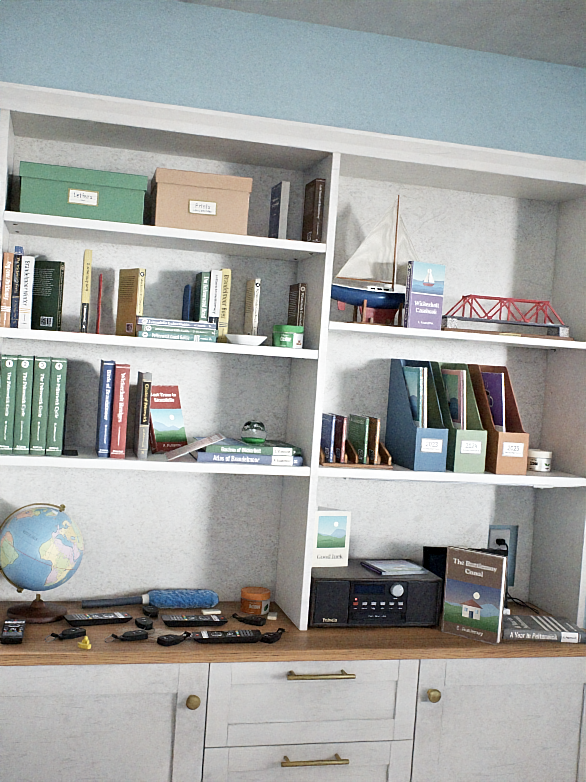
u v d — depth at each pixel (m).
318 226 2.410
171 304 2.558
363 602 2.444
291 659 2.239
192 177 2.318
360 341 2.701
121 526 2.555
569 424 2.710
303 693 2.275
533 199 2.813
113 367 2.301
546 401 2.842
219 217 2.343
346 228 2.672
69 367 2.498
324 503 2.699
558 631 2.469
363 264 2.554
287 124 2.299
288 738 2.263
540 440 2.864
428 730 2.356
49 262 2.374
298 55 2.637
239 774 2.244
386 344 2.722
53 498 2.506
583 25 2.519
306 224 2.474
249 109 2.610
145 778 2.187
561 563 2.708
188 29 2.556
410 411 2.537
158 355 2.556
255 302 2.491
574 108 2.863
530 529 2.872
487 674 2.389
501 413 2.565
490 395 2.624
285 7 2.538
